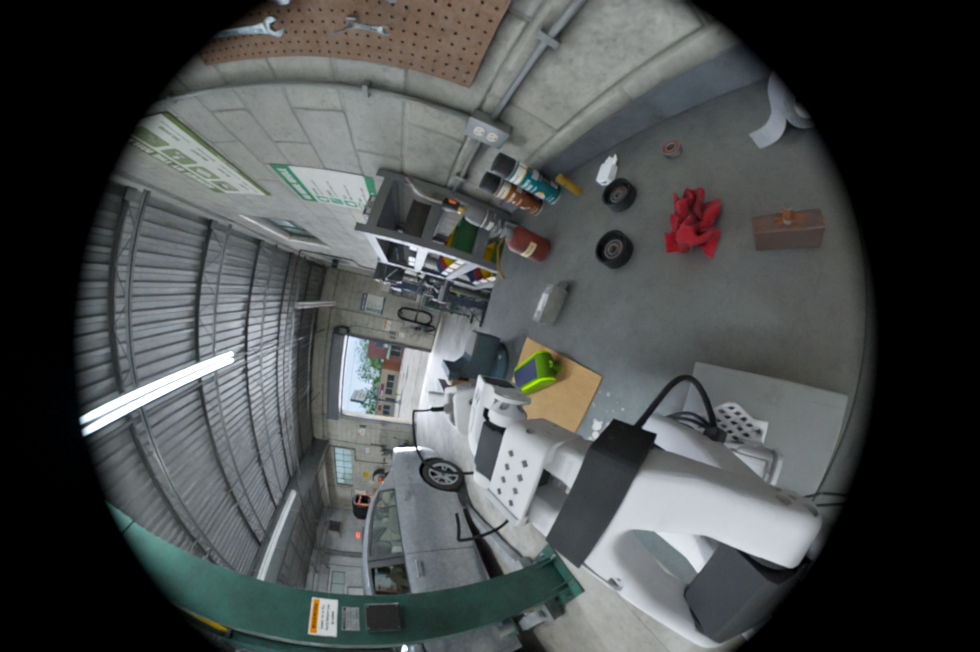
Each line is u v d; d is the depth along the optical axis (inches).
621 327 11.34
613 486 2.08
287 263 128.49
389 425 287.71
